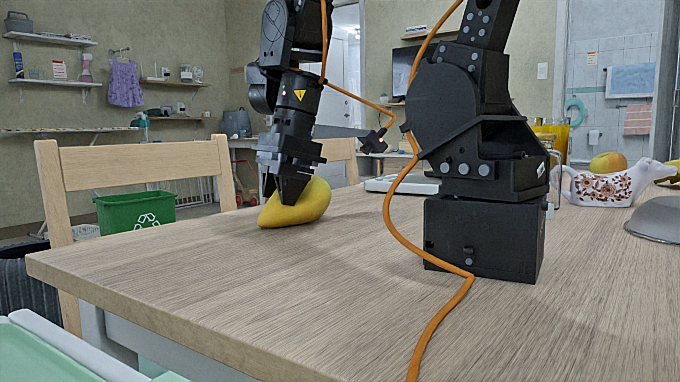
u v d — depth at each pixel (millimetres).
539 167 399
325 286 376
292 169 542
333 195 865
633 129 5021
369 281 385
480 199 401
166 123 4820
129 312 368
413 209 706
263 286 379
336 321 308
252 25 5098
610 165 879
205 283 389
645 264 414
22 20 3552
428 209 405
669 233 480
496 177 373
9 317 307
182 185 5032
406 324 301
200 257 468
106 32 4250
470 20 397
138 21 4494
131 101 4290
